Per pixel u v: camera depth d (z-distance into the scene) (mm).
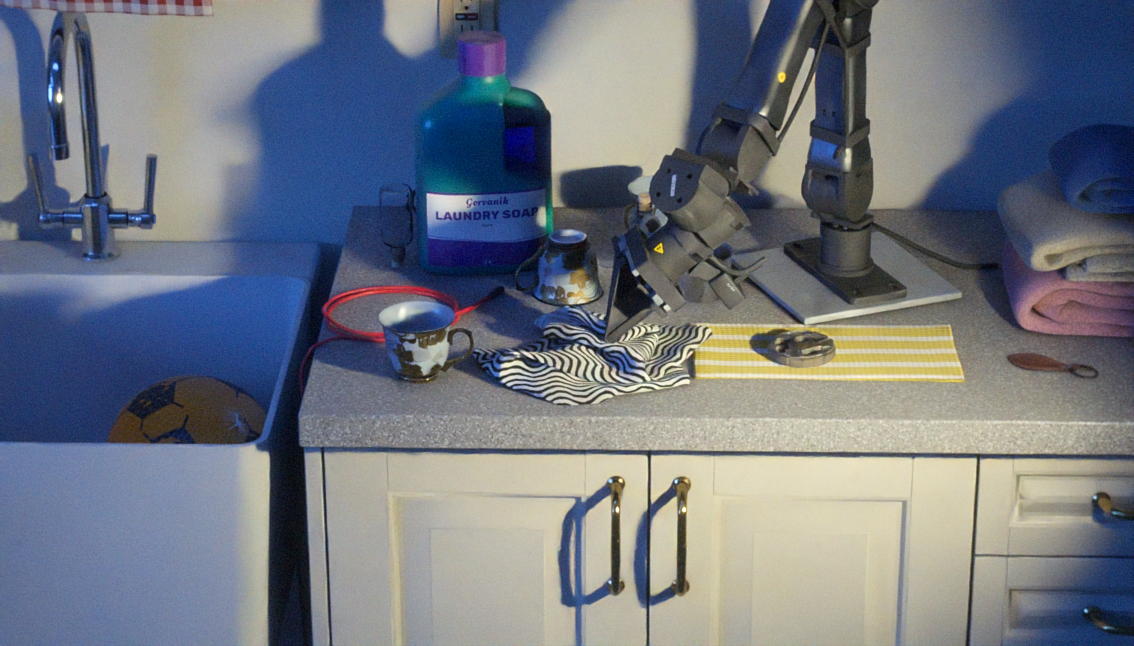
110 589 3285
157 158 3650
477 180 3455
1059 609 3271
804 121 3674
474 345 3320
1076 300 3331
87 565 3271
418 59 3656
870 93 3657
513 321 3382
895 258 3524
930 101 3659
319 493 3238
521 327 3366
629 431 3151
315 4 3631
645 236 3263
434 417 3152
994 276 3500
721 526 3249
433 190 3463
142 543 3256
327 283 3783
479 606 3291
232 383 3689
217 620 3299
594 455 3209
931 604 3272
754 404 3174
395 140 3701
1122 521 3227
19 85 3686
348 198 3735
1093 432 3135
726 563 3267
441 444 3164
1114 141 3362
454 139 3432
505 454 3212
